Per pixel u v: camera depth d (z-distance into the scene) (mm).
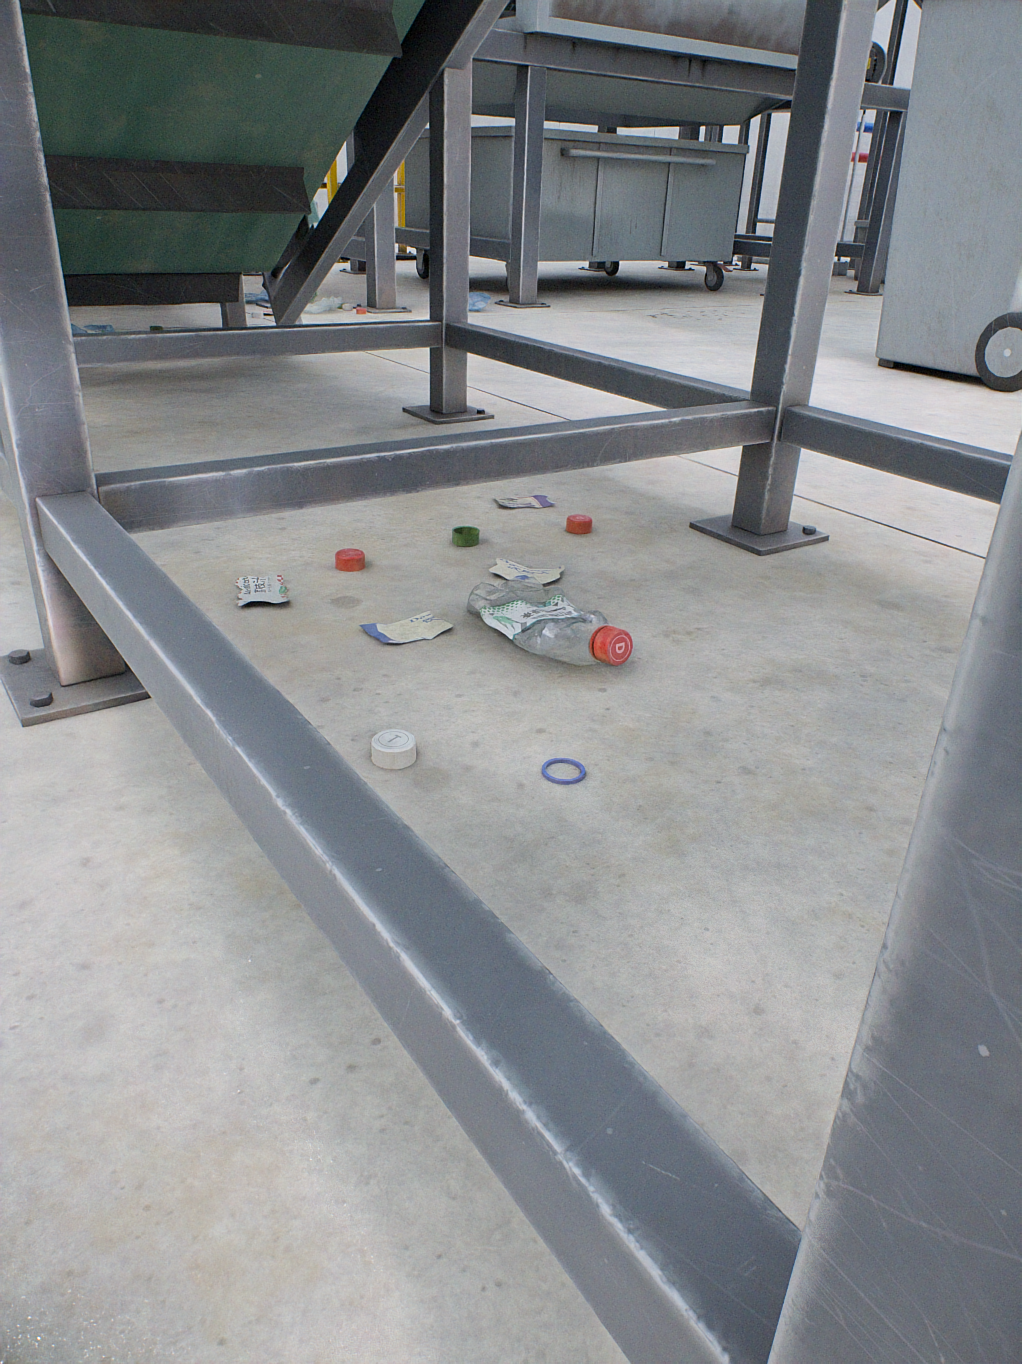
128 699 755
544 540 1144
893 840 635
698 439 1049
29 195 620
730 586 1035
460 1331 353
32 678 770
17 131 604
